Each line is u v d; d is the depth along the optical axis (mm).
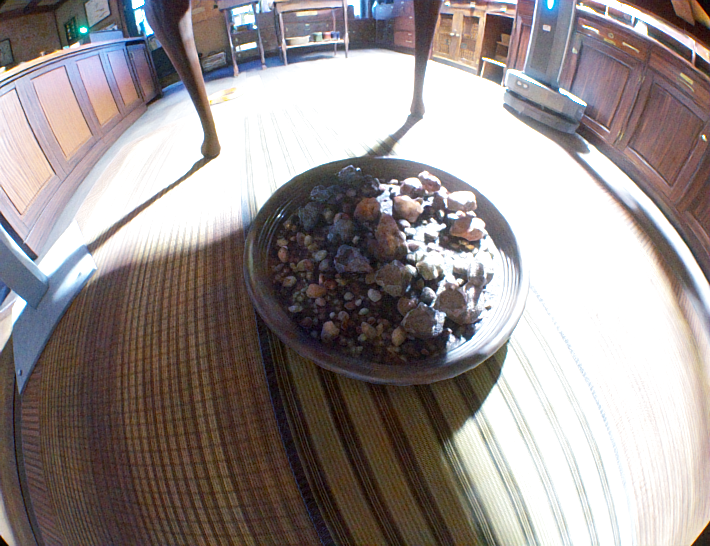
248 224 515
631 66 413
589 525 118
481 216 453
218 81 1900
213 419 291
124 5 1166
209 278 438
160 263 466
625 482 137
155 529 158
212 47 2609
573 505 159
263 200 561
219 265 456
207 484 230
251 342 365
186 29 368
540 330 351
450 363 268
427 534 189
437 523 198
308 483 243
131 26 1571
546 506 176
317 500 228
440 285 372
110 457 217
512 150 743
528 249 462
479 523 187
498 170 646
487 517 191
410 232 426
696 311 290
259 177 623
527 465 227
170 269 455
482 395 302
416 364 302
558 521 150
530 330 353
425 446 268
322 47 3021
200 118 598
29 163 430
